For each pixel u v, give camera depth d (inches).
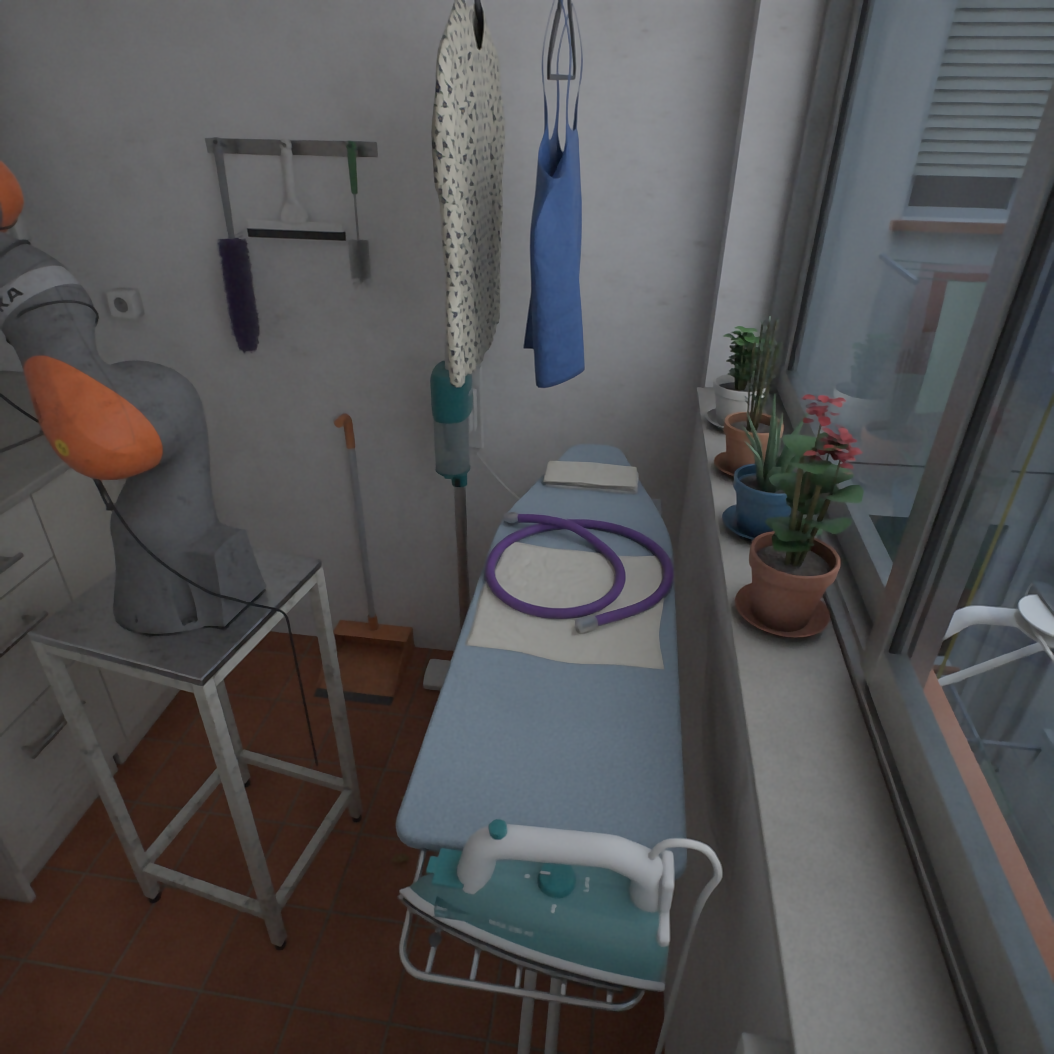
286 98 65.12
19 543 60.83
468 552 87.83
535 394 76.13
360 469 84.04
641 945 26.85
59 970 61.66
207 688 47.27
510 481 81.93
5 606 59.96
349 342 76.20
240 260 70.55
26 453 65.70
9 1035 57.46
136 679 77.74
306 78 64.06
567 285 52.16
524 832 27.34
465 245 51.04
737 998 33.47
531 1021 52.01
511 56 60.95
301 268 72.89
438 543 87.80
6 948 63.16
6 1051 56.51
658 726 38.68
